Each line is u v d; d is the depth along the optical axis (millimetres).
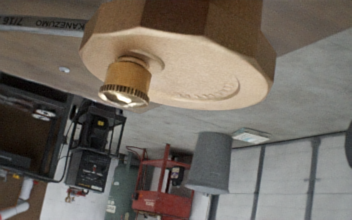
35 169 3972
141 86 83
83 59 91
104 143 3785
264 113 3180
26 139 3982
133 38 75
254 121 3449
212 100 103
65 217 6346
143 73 84
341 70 2145
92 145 3737
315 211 3209
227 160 4047
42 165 3894
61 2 185
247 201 4103
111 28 76
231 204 4341
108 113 3672
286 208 3542
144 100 83
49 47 245
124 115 4140
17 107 3736
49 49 248
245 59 75
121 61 85
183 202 5085
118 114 3767
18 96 3382
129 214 6210
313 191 3303
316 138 3465
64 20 185
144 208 5172
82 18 198
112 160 6890
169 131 4450
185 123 3973
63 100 4033
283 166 3764
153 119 4065
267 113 3164
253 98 95
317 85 2422
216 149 4018
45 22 186
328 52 1982
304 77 2350
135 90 81
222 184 3936
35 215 3888
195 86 97
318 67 2177
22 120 3995
